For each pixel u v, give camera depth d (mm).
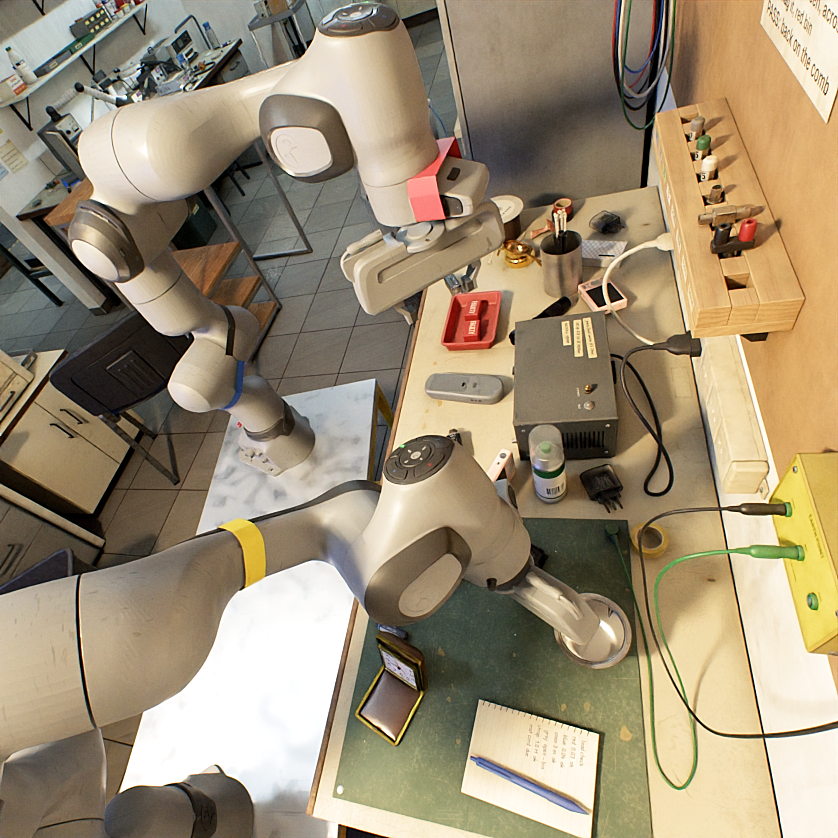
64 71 3398
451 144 529
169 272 851
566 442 773
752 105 489
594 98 1159
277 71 574
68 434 2221
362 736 669
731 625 616
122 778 1651
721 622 621
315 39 432
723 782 536
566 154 1270
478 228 599
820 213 359
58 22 3361
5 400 2044
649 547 699
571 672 637
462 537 466
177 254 2749
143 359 1912
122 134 582
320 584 1037
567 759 580
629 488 757
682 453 763
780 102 423
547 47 1095
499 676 660
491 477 769
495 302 1083
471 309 1061
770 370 460
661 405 821
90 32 3482
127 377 1904
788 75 405
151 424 2722
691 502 716
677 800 539
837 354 341
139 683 336
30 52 3182
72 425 2270
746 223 413
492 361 992
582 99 1165
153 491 2408
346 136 476
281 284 3146
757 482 533
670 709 586
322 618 992
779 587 499
